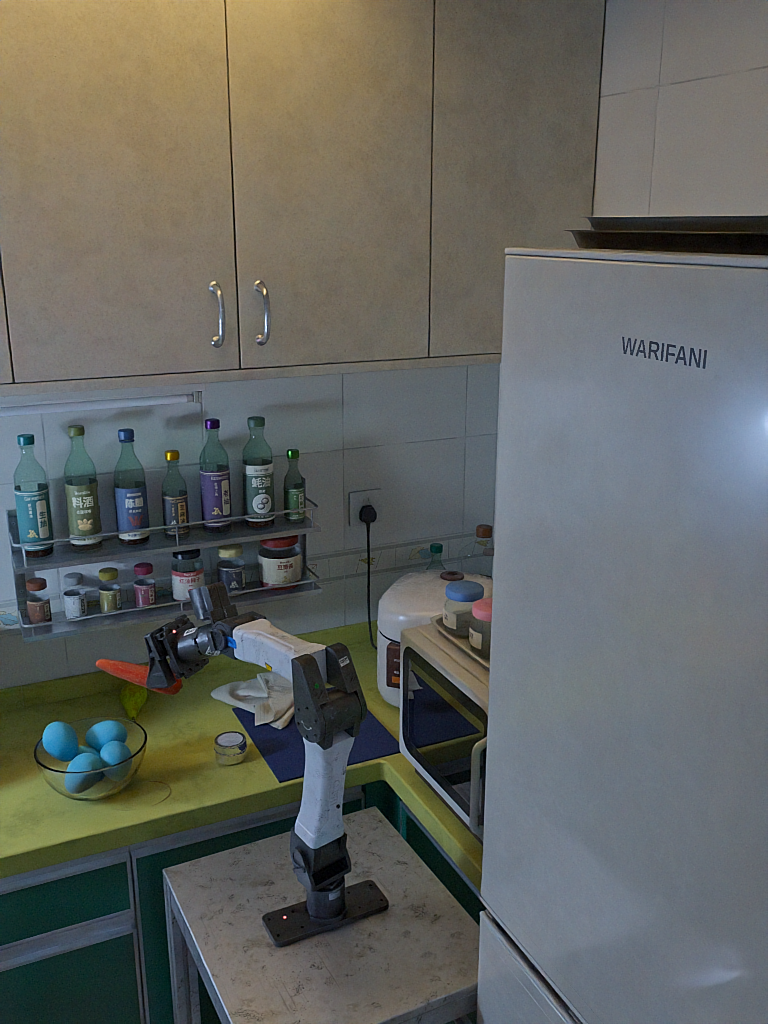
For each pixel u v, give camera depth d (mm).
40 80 1483
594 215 1973
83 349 1615
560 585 1069
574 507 1027
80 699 2108
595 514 995
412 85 1739
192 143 1603
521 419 1100
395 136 1751
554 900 1163
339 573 2336
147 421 2035
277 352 1763
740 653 831
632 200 1864
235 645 1535
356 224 1763
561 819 1126
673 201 1764
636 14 1792
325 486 2257
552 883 1162
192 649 1642
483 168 1843
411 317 1861
